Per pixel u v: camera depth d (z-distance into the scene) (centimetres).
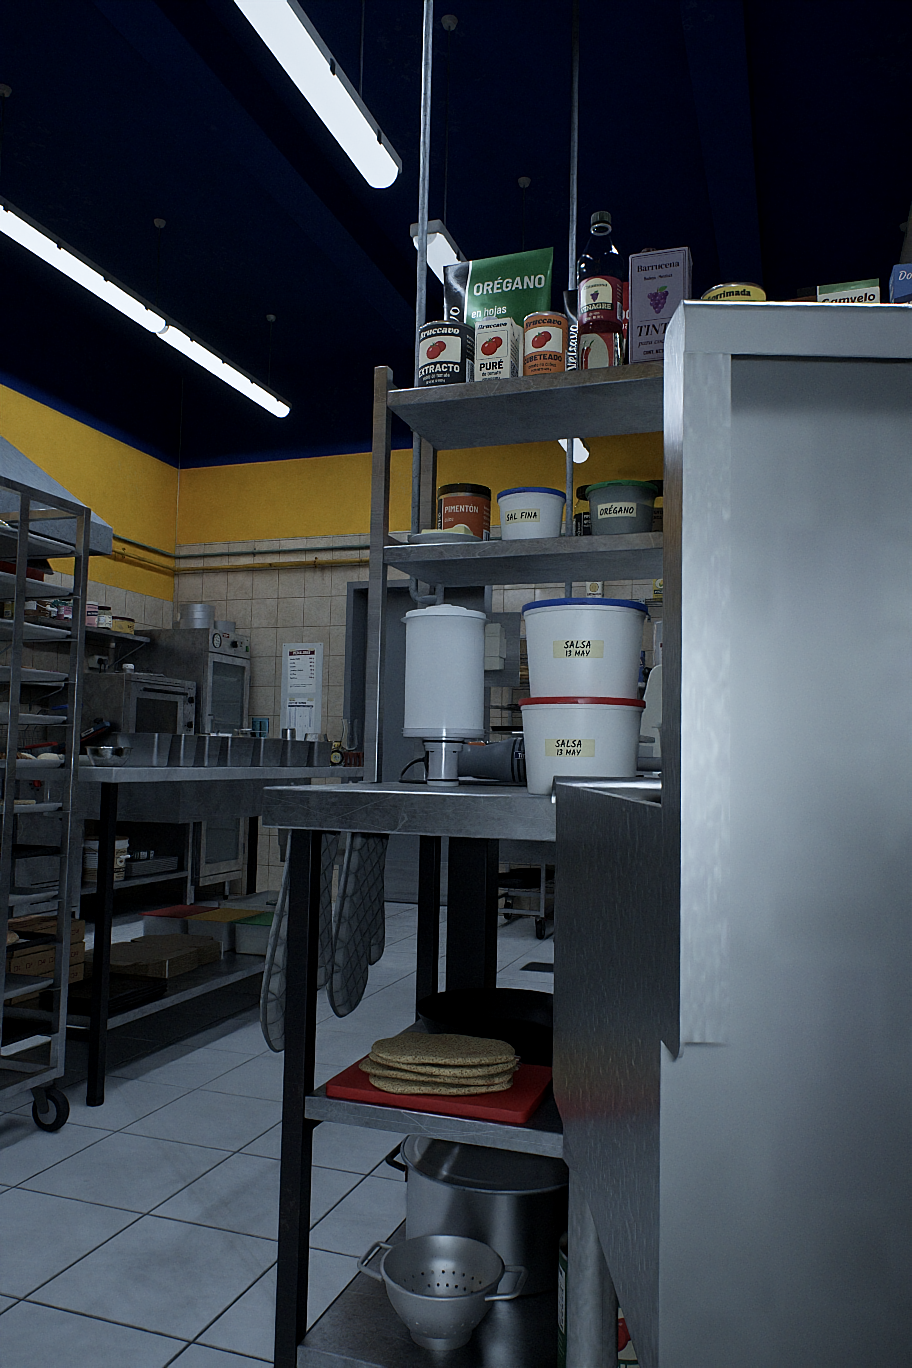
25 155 443.7
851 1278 42.1
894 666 44.0
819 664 43.9
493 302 182.5
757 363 44.9
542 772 123.8
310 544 657.4
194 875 597.2
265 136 391.3
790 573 44.2
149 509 665.1
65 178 460.9
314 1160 229.8
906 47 365.7
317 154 432.1
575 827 72.3
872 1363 41.8
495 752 172.9
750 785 43.5
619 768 122.6
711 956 39.5
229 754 325.2
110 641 614.4
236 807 341.3
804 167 440.3
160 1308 167.2
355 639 646.8
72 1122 250.0
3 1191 210.4
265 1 226.8
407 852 640.1
